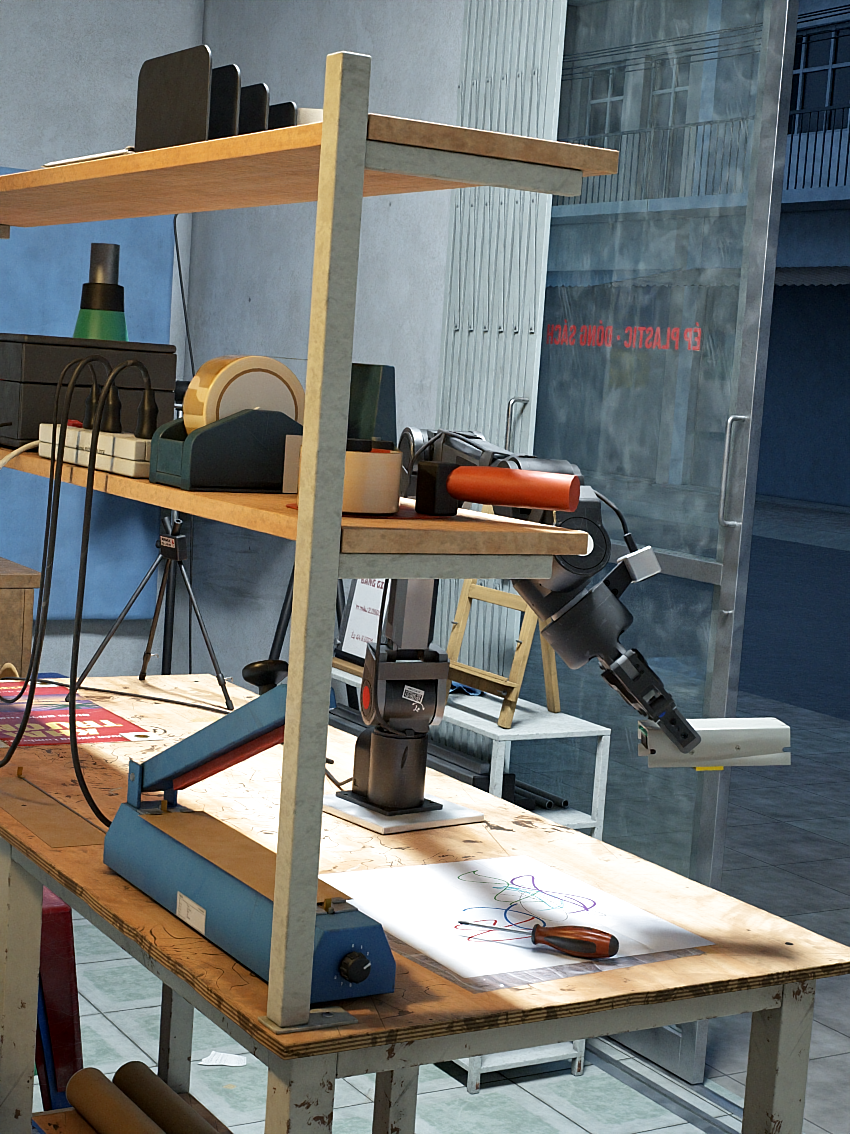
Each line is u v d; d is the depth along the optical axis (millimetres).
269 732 1541
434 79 4222
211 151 1541
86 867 1764
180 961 1511
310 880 1364
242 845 1632
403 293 4337
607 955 1581
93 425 1718
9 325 5047
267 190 1774
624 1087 3531
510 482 1477
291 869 1355
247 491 1624
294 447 1642
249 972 1496
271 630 4927
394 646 2020
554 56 3806
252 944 1483
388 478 1450
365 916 1456
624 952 1616
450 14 4163
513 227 3942
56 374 1997
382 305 4422
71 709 1768
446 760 3609
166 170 1647
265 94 1650
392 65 4387
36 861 1801
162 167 1631
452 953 1580
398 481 1465
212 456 1602
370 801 2045
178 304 5398
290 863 1355
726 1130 3346
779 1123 1672
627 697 1633
